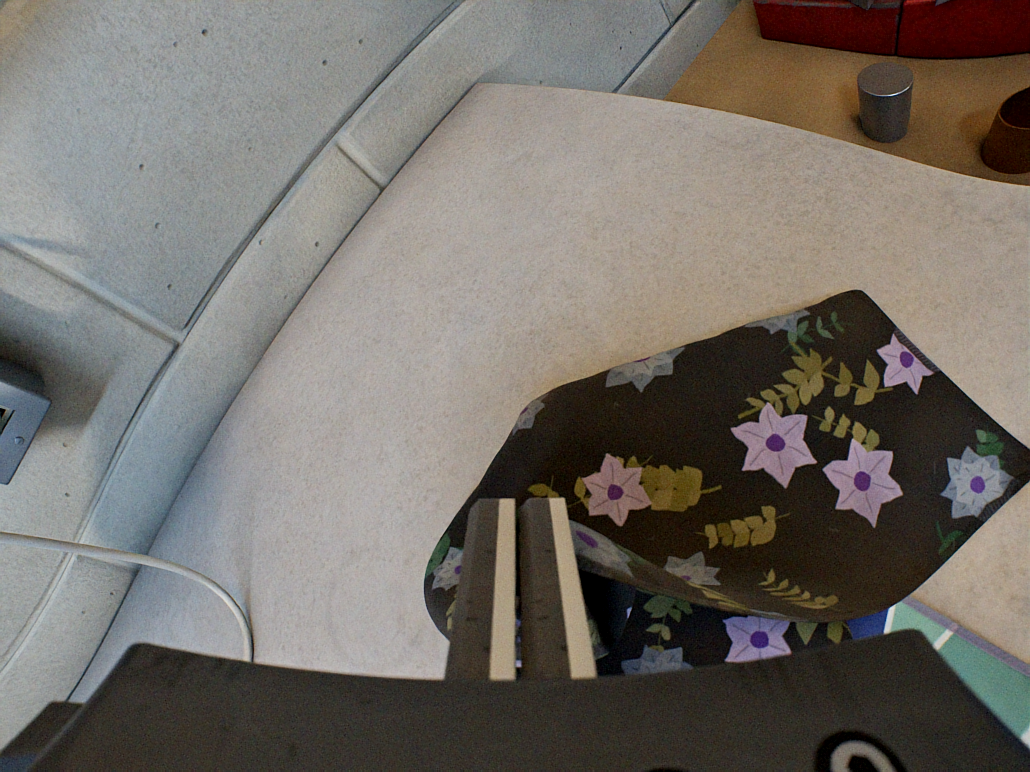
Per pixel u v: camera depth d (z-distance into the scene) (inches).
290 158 14.78
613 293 11.06
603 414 8.91
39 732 1.97
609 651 7.73
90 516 14.63
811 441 7.82
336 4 13.22
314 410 14.24
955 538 6.15
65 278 11.77
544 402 9.58
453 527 9.42
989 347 6.89
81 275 12.01
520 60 18.36
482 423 11.35
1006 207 7.45
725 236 10.28
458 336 12.68
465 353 12.36
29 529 13.20
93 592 15.41
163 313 14.09
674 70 23.97
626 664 7.71
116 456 14.72
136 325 13.69
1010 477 6.09
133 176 11.87
